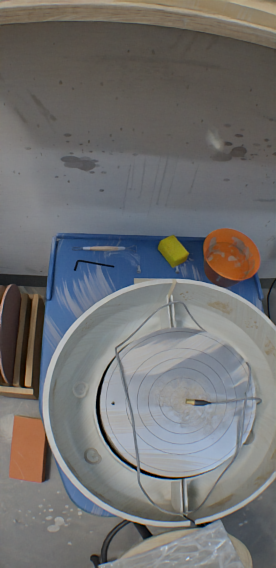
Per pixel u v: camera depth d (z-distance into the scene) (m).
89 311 0.616
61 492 0.784
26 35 0.506
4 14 0.250
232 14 0.267
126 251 0.879
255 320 0.654
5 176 0.790
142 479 0.529
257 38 0.273
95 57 0.555
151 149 0.740
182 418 0.519
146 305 0.736
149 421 0.514
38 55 0.543
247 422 0.514
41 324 1.074
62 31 0.507
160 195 0.861
